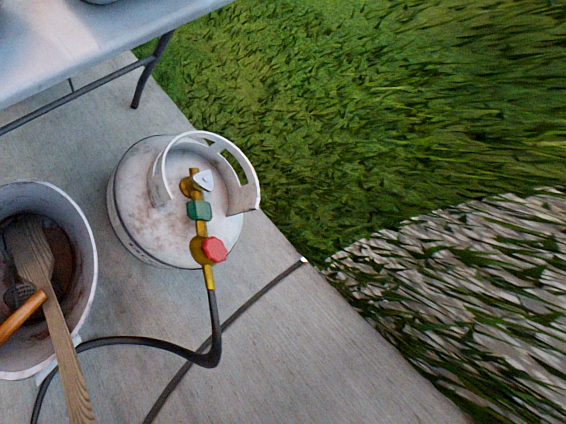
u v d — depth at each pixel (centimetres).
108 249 95.9
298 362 87.1
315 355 88.1
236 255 96.0
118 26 48.8
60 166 109.0
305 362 87.3
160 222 70.3
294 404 84.3
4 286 89.4
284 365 86.4
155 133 116.5
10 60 44.8
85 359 83.1
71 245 91.3
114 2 51.6
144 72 96.7
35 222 92.7
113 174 87.2
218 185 74.2
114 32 48.1
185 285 91.5
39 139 114.0
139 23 49.2
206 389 82.8
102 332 85.5
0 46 46.1
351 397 86.5
